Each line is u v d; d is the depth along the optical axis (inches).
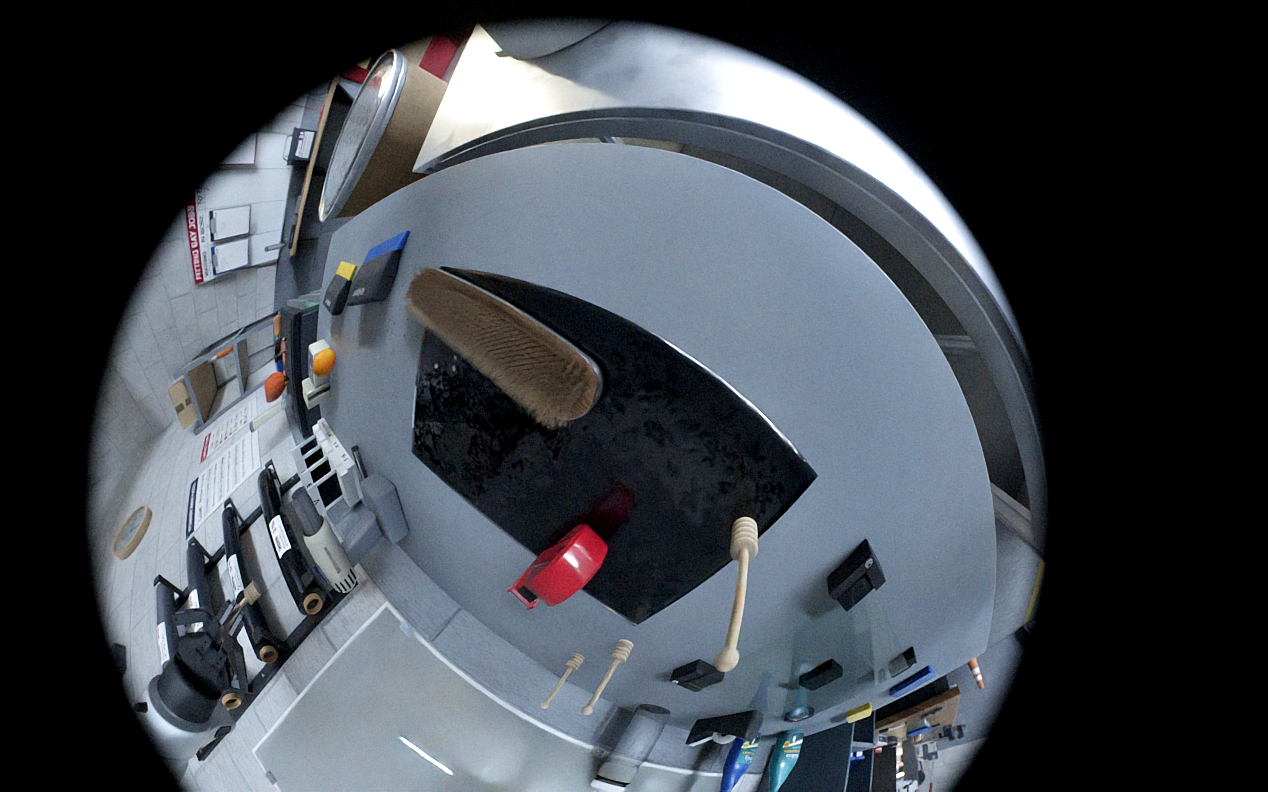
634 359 6.05
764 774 11.27
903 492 2.65
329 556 12.17
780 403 4.67
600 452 7.93
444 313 6.59
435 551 18.03
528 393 7.23
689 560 8.27
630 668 13.94
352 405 15.13
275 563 14.57
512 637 19.65
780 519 5.99
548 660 19.00
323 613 14.86
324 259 29.14
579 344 6.47
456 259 6.11
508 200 4.06
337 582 13.16
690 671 10.42
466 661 18.91
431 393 10.07
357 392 13.80
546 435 8.51
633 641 12.16
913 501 2.34
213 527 8.78
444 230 5.34
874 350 1.97
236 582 7.43
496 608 17.71
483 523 12.77
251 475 17.17
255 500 16.15
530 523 11.04
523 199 3.96
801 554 5.96
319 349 12.90
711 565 7.92
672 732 17.92
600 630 12.91
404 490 15.90
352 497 21.56
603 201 3.46
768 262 2.73
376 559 21.55
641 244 4.08
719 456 6.23
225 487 12.52
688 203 2.61
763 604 7.50
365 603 18.34
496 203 4.21
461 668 18.32
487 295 5.91
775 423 4.99
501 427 9.21
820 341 3.12
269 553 14.58
